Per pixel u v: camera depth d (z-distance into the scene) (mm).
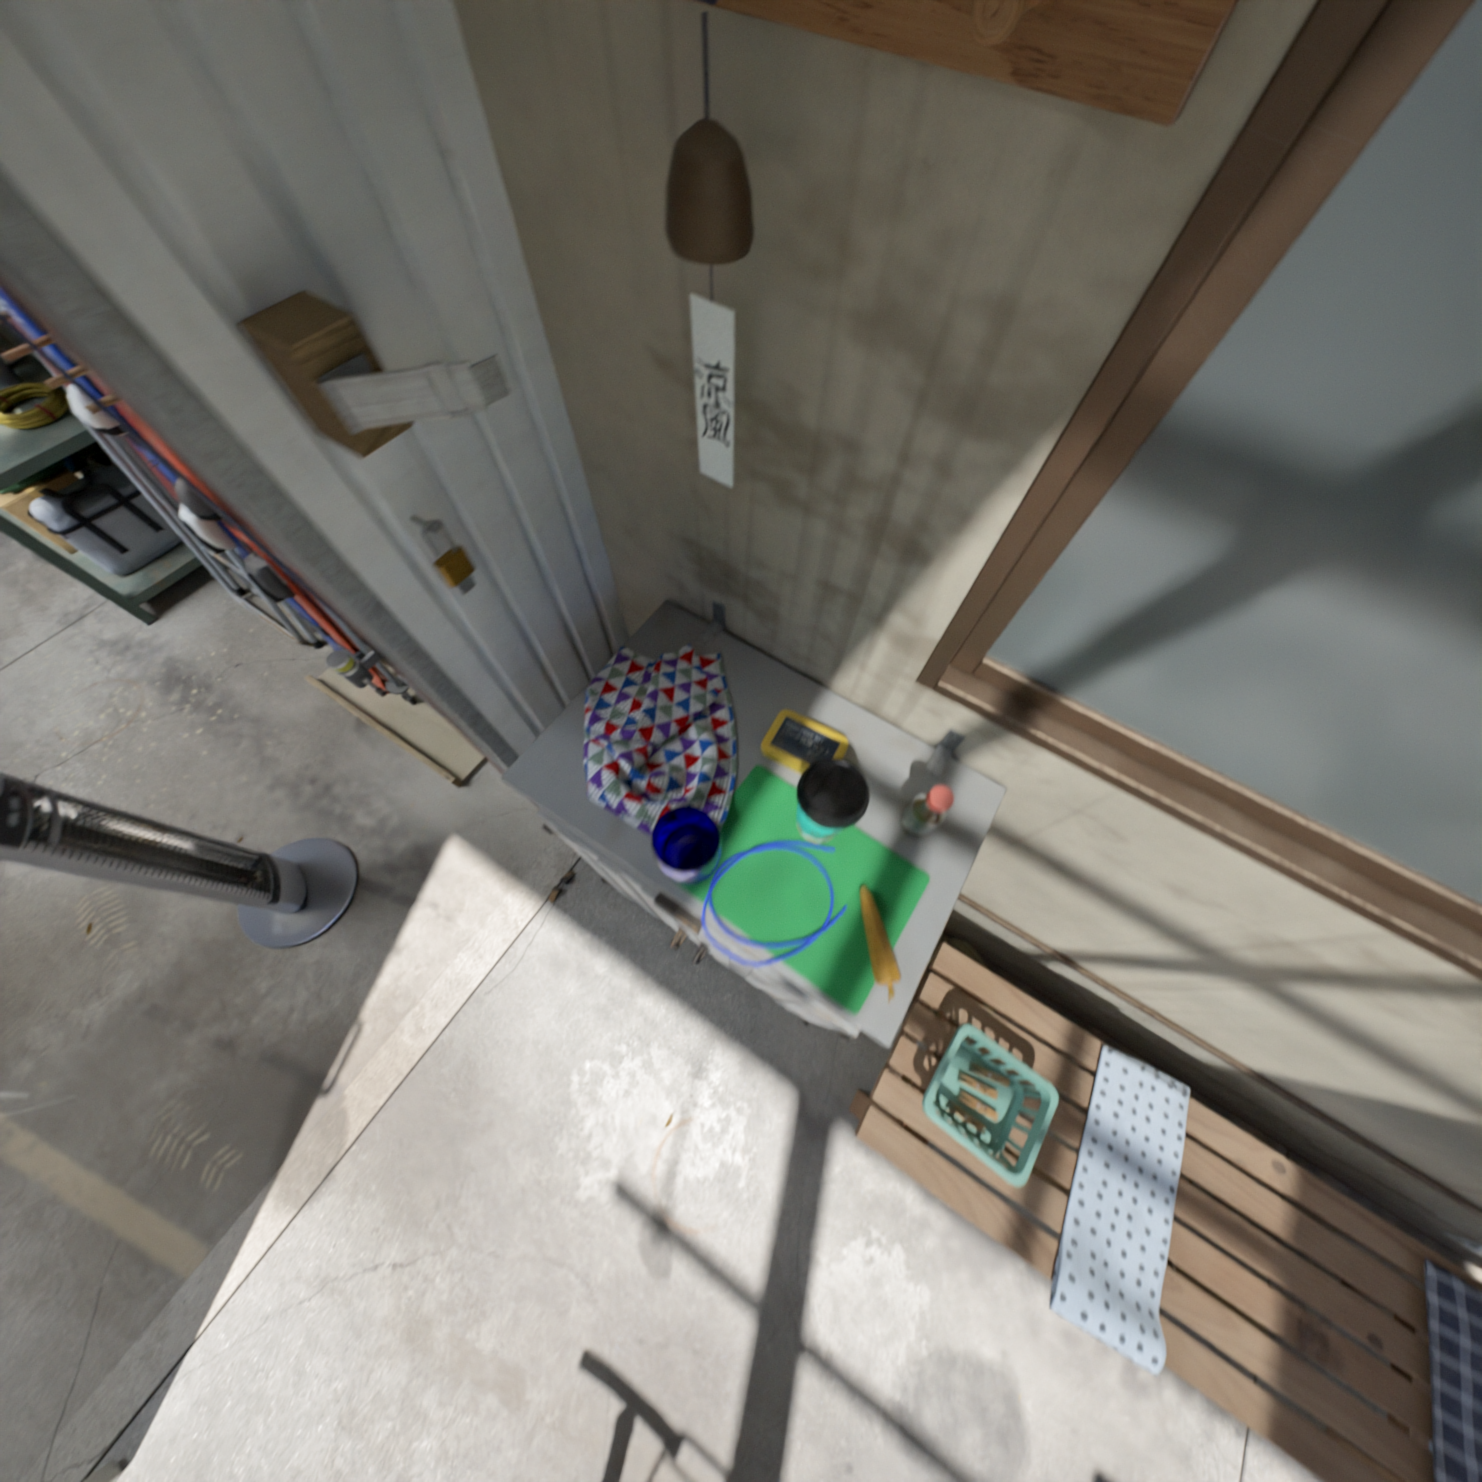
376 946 1426
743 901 697
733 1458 1050
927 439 470
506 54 420
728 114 373
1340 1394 823
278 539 506
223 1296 1121
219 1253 1150
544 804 748
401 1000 1373
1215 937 807
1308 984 770
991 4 225
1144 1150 943
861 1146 1278
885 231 375
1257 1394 819
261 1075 1292
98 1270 1131
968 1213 900
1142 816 691
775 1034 1373
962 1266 1189
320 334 401
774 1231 1203
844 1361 1116
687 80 371
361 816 1578
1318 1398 820
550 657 943
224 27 332
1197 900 762
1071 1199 911
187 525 1219
